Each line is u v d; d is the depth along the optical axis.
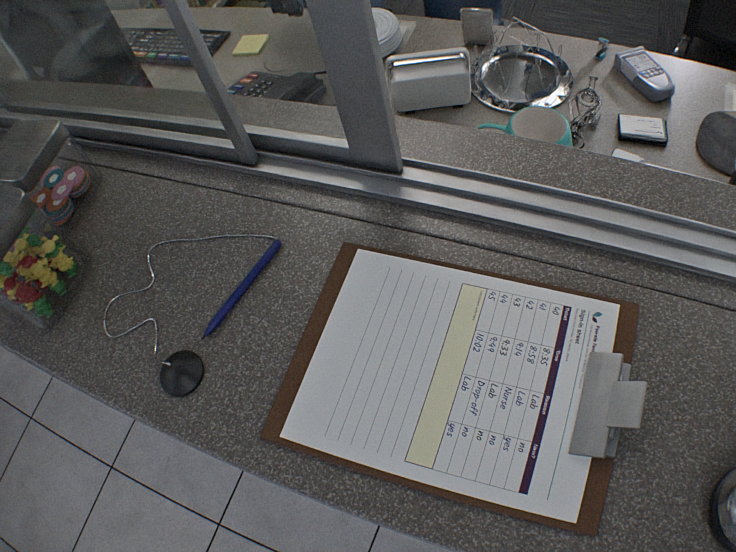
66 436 1.700
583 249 0.578
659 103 1.066
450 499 0.472
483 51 1.218
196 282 0.634
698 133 0.996
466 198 0.629
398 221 0.632
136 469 1.610
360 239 0.628
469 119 1.111
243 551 1.443
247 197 0.688
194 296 0.624
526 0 2.505
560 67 1.143
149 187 0.729
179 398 0.561
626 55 1.102
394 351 0.547
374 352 0.550
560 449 0.474
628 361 0.504
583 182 0.622
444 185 0.633
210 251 0.653
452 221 0.621
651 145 1.012
